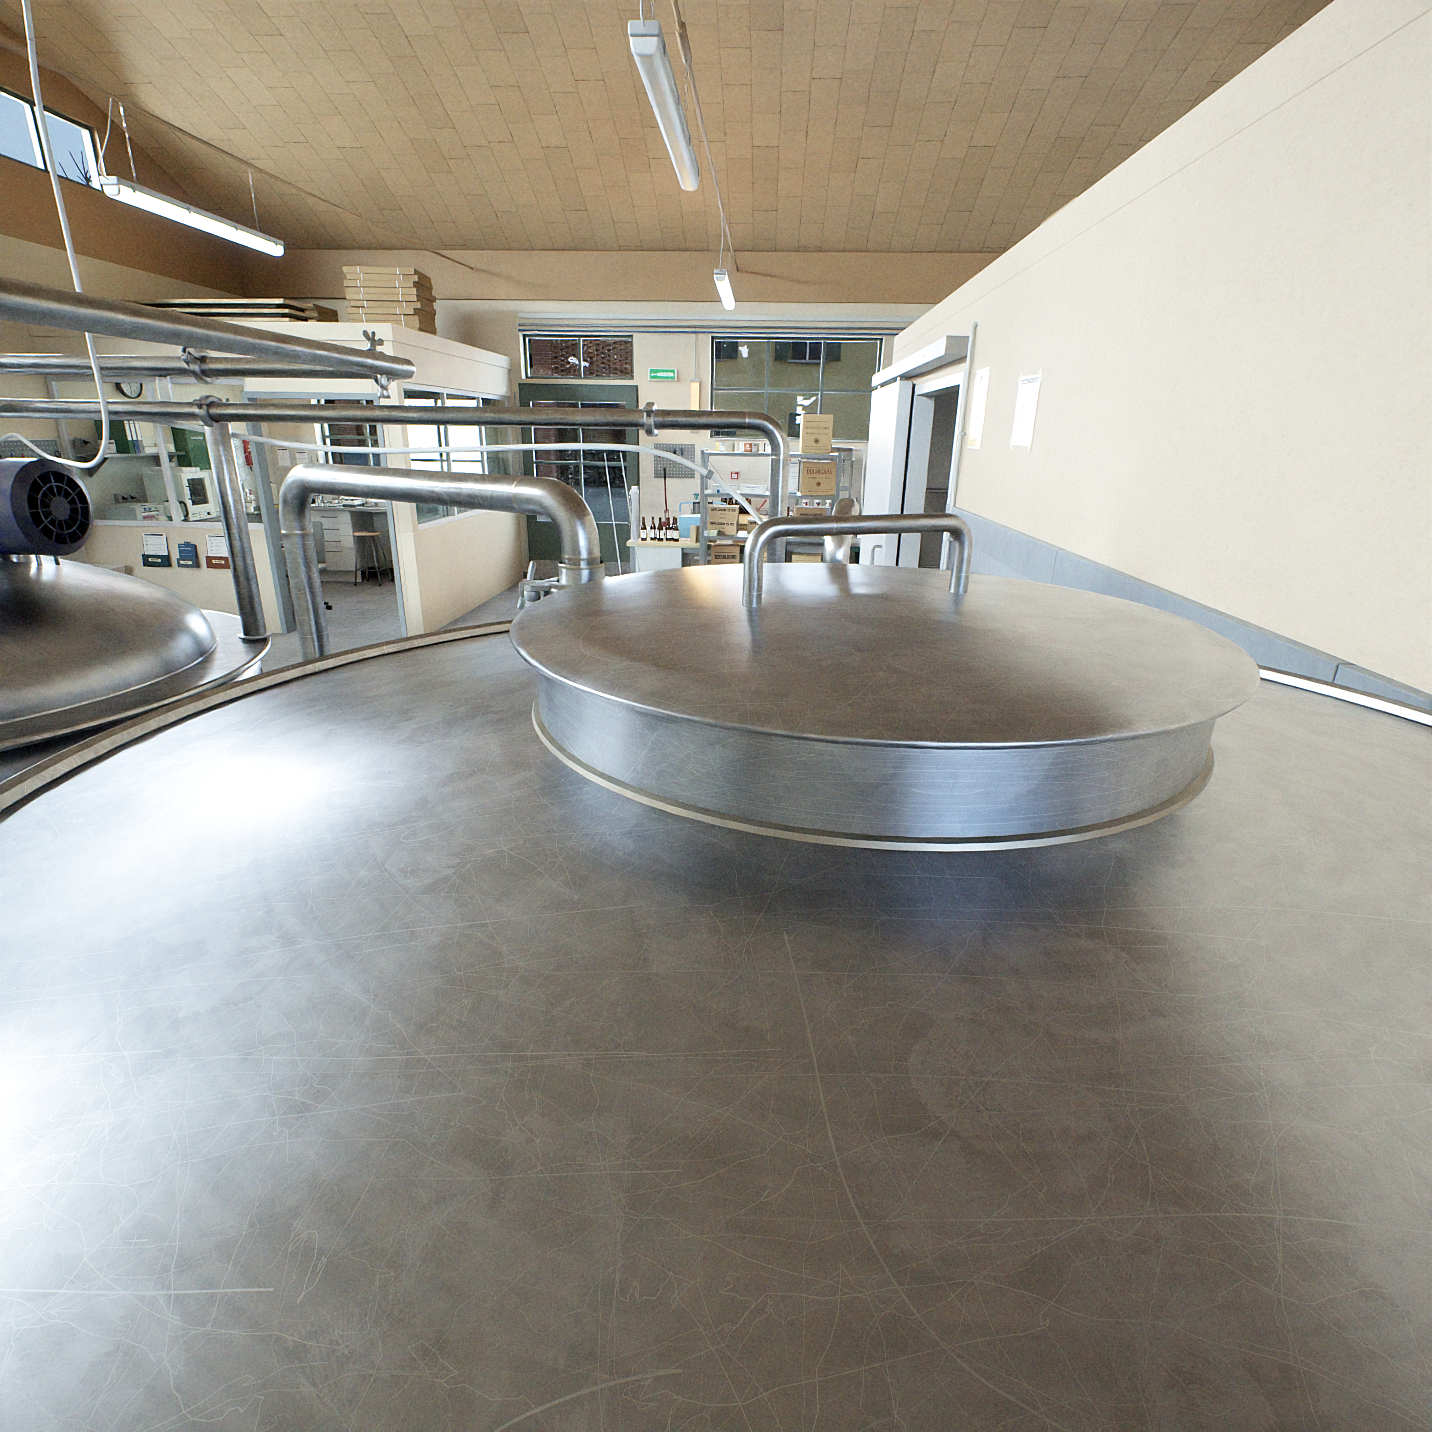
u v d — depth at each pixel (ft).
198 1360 0.611
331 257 30.166
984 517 9.412
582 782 1.294
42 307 2.509
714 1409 0.569
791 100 22.672
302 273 30.418
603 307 30.248
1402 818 1.335
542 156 25.289
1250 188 4.350
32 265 21.981
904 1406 0.569
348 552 32.146
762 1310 0.621
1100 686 1.166
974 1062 0.809
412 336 22.542
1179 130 5.151
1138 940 0.964
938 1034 0.838
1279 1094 0.791
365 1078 0.823
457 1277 0.650
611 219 28.015
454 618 26.551
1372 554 3.376
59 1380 0.607
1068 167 24.859
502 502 2.247
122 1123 0.803
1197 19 19.506
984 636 1.380
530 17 20.131
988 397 9.454
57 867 1.294
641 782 1.232
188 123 24.472
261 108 23.743
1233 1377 0.585
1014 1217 0.680
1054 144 23.963
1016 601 1.675
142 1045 0.893
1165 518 5.142
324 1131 0.773
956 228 27.721
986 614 1.532
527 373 31.658
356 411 5.262
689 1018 0.862
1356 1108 0.783
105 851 1.320
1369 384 3.429
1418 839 1.268
